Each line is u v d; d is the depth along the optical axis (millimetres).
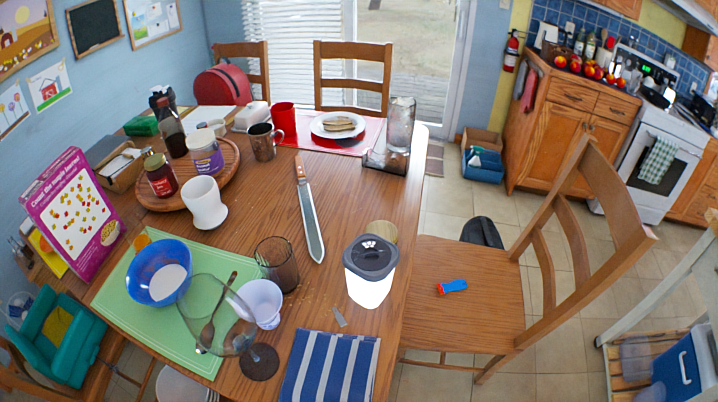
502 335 723
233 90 1237
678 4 731
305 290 521
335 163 821
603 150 1441
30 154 866
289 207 686
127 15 1281
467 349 702
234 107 1124
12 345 360
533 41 1644
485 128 2201
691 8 685
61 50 902
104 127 1399
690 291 1101
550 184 1707
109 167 752
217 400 525
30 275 716
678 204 1428
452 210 1755
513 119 1894
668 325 982
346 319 480
